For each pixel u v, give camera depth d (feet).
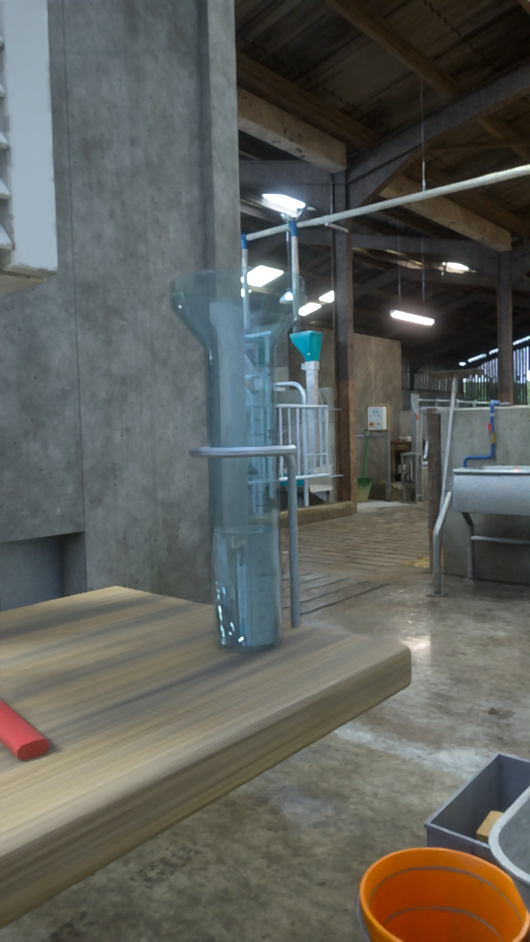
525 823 2.720
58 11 7.046
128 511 7.813
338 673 1.154
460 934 4.152
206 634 1.404
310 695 1.065
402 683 1.270
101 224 7.481
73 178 7.208
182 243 8.379
